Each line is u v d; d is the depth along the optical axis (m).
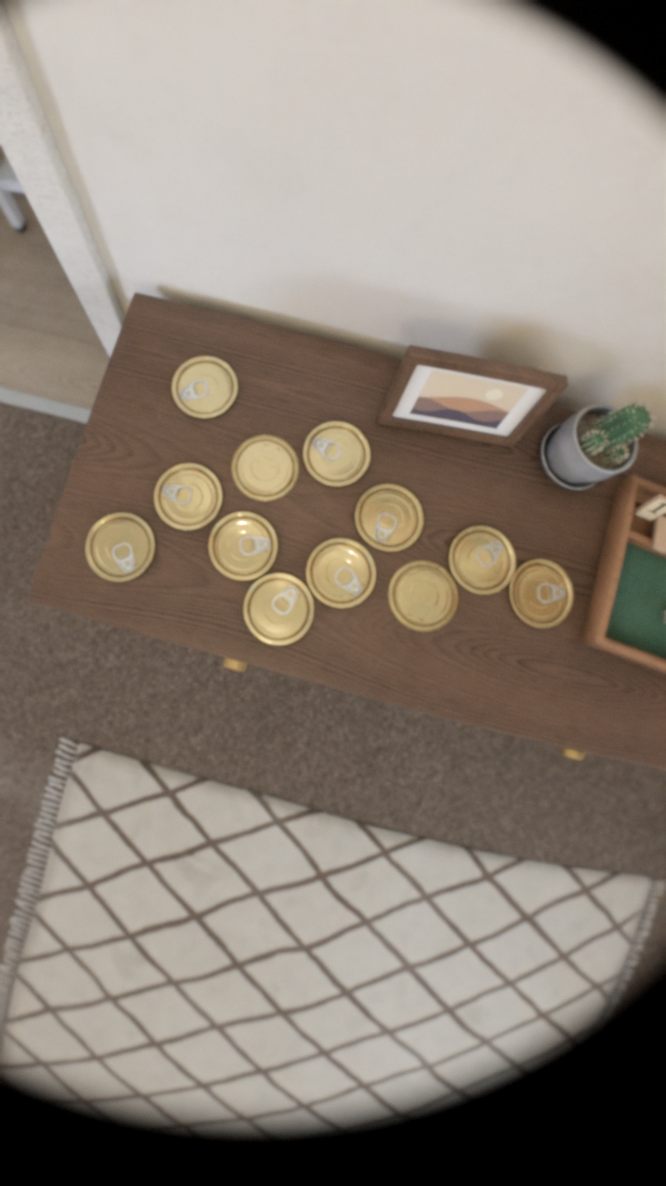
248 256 0.580
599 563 0.616
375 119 0.374
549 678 0.593
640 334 0.508
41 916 1.218
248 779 1.287
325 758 1.297
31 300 1.500
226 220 0.532
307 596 0.603
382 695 0.589
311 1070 1.153
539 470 0.635
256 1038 1.170
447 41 0.297
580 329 0.534
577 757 0.651
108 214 0.565
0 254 1.527
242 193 0.489
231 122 0.411
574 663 0.596
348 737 1.306
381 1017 1.180
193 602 0.605
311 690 1.324
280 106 0.384
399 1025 1.176
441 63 0.314
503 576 0.611
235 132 0.420
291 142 0.416
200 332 0.661
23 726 1.302
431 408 0.604
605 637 0.570
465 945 1.213
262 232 0.536
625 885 1.234
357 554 0.614
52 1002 1.178
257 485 0.625
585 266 0.450
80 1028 1.167
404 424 0.631
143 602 0.604
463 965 1.204
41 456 1.420
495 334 0.590
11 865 1.243
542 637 0.601
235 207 0.510
